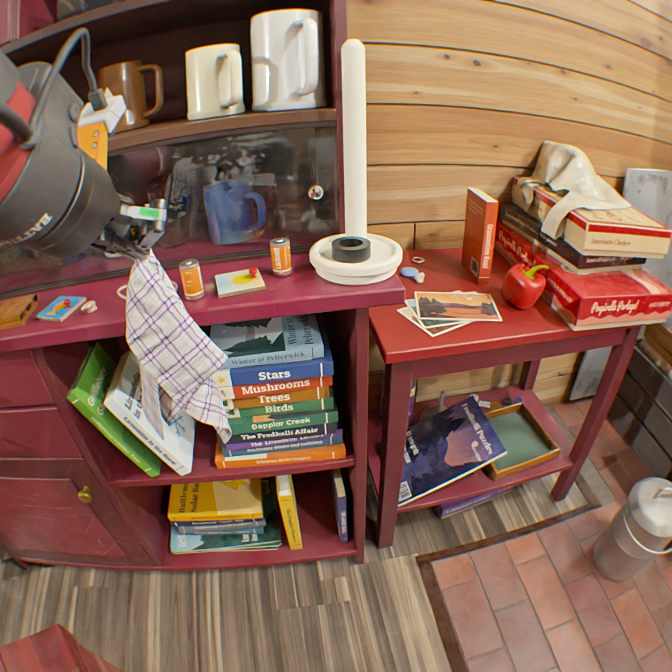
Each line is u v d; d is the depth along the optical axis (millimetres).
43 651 318
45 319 516
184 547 914
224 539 944
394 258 566
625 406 1255
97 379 672
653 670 572
